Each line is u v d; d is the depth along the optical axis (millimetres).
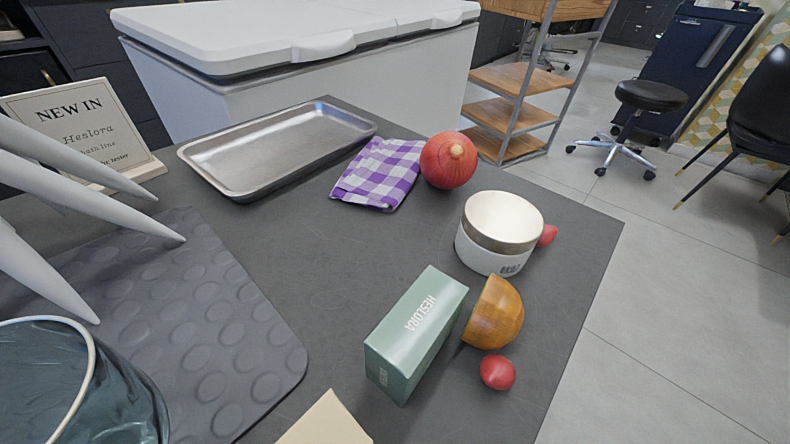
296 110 498
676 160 2034
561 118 1854
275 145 438
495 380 191
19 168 196
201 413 189
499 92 1633
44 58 1008
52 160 228
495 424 194
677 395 939
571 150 2025
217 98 603
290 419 192
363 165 392
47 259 272
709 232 1508
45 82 1035
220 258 280
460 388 209
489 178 402
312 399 200
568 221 343
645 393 940
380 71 899
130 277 261
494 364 199
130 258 276
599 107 2691
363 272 279
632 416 891
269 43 613
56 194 212
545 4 1281
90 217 320
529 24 1841
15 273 197
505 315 197
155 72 786
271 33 662
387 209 342
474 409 200
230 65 568
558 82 1709
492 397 205
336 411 146
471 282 275
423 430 190
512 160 1955
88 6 1025
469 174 338
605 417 887
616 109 2671
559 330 244
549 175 1840
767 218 1607
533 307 258
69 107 301
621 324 1113
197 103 696
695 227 1532
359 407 198
